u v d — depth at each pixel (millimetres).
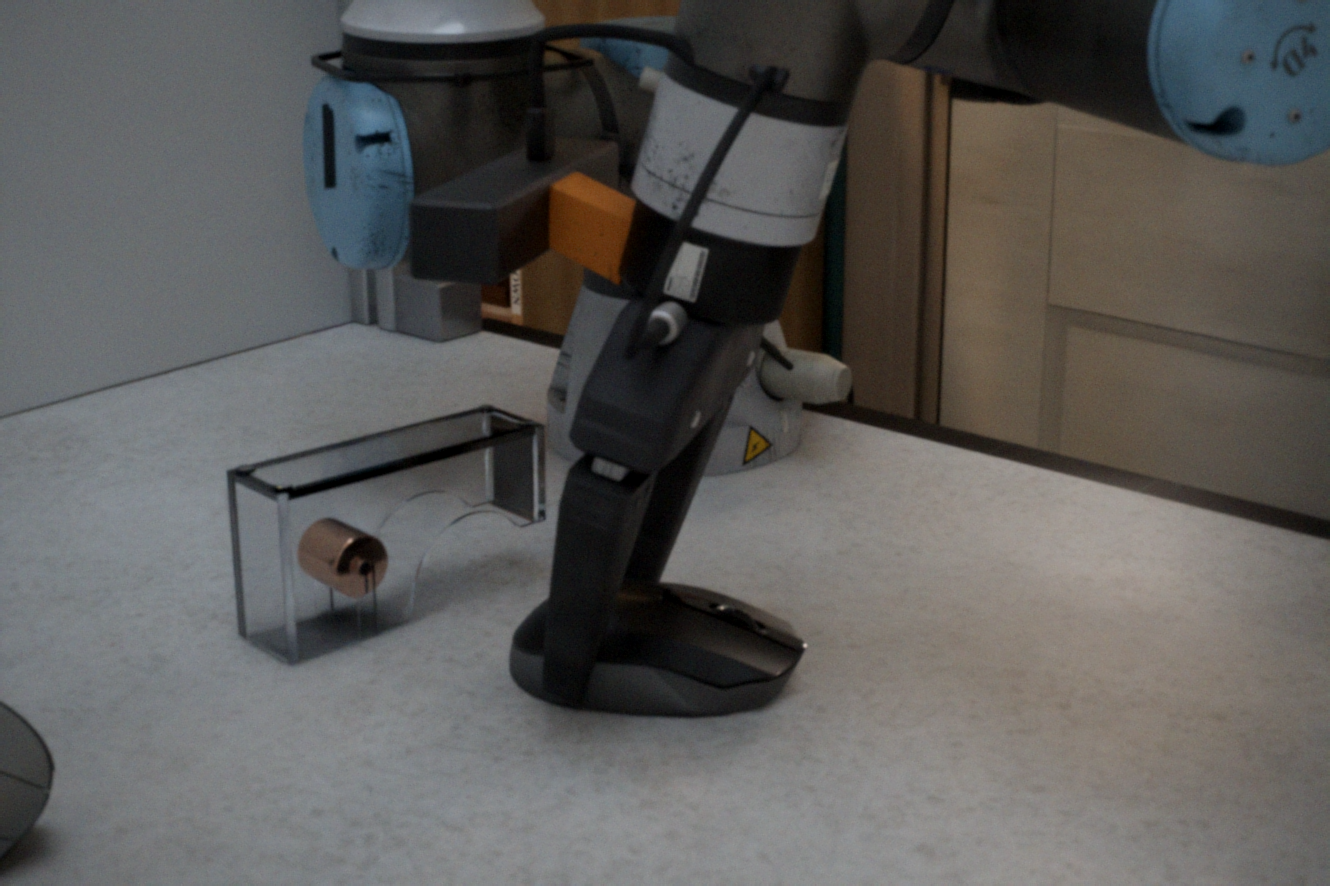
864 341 1521
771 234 583
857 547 790
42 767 541
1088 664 678
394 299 1113
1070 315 1403
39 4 930
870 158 1471
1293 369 1291
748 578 758
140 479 874
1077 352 1411
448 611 728
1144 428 1382
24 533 807
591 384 575
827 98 568
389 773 604
